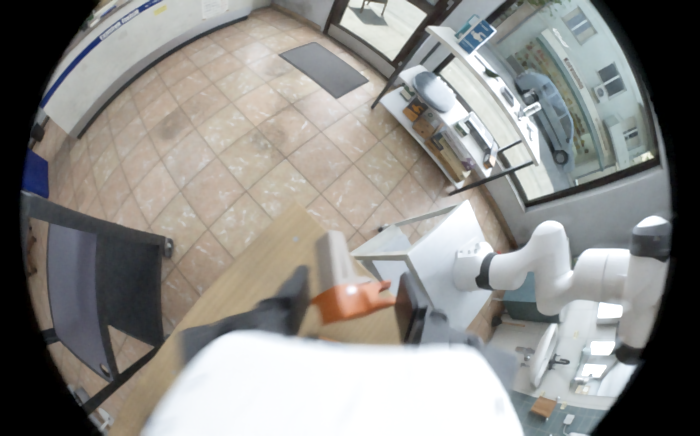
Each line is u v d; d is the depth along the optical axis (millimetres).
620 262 92
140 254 681
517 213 1688
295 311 95
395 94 1554
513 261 408
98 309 238
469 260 561
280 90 1334
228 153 1134
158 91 965
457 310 587
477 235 679
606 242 764
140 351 636
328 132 1394
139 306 615
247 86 1250
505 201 1735
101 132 696
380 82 1696
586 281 170
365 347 375
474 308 618
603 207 716
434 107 1167
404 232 1442
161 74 978
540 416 431
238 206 1108
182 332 59
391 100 1517
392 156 1538
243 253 337
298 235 377
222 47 1226
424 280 560
